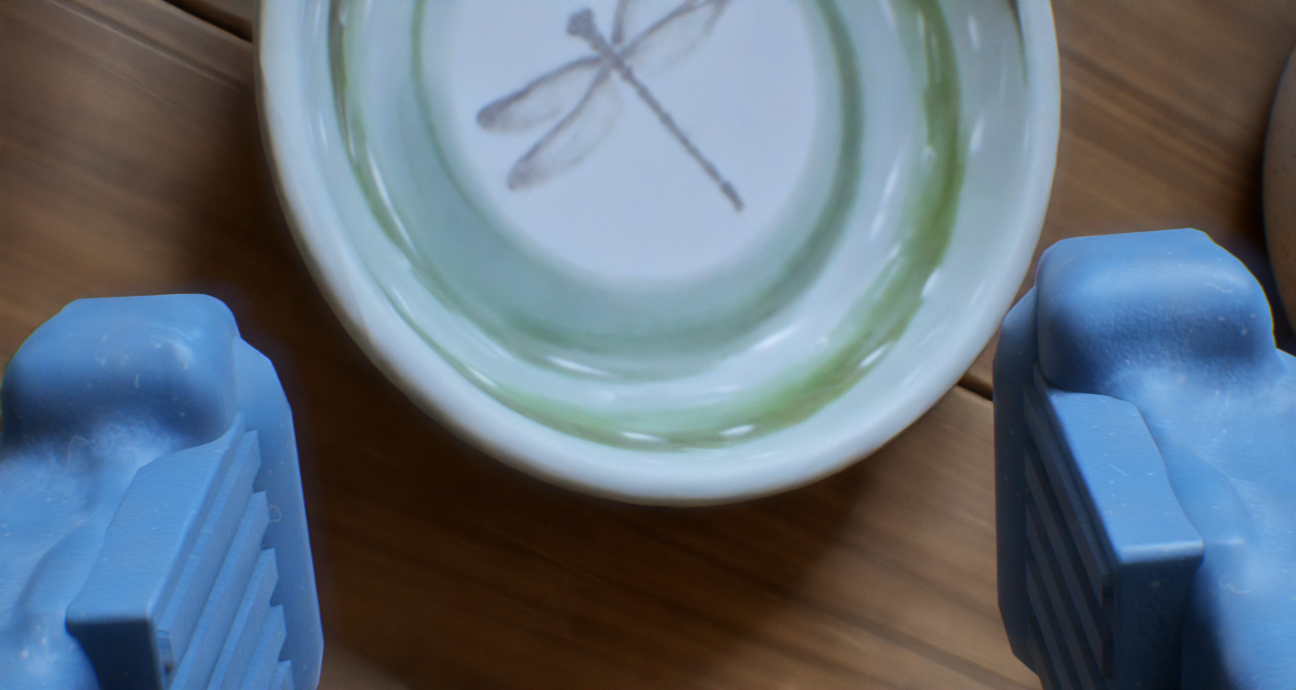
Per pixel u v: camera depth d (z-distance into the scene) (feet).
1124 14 1.127
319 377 0.972
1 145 0.928
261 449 0.629
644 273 0.998
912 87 1.038
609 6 0.997
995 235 1.013
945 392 0.995
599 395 0.972
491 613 0.995
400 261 0.943
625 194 0.996
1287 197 1.098
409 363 0.906
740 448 0.967
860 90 1.036
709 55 1.013
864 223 1.031
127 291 0.944
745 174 1.018
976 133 1.029
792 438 0.974
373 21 0.952
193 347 0.606
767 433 0.977
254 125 0.967
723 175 1.014
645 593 1.021
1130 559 0.530
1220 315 0.596
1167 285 0.598
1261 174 1.153
